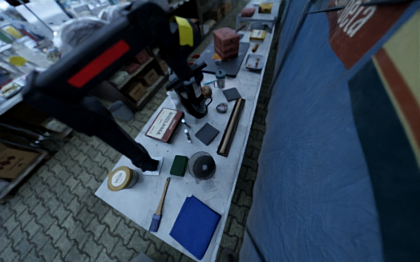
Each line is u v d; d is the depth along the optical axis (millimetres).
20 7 2696
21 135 1543
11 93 1149
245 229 944
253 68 834
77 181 1338
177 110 637
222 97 721
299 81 713
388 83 152
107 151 1525
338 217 259
